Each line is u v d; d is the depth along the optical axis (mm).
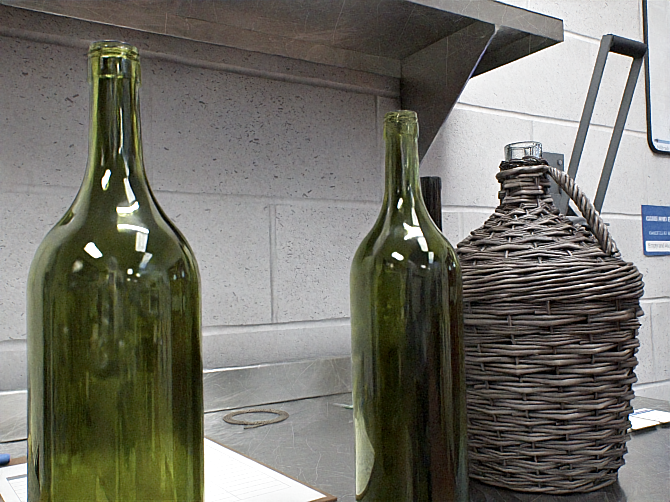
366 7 909
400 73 1132
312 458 646
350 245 1065
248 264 965
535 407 516
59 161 830
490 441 538
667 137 1560
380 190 1103
